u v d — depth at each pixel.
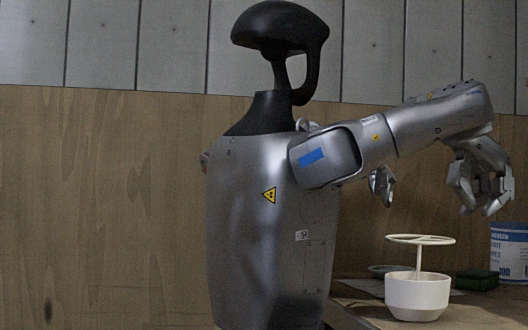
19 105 1.386
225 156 1.020
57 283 1.401
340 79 1.528
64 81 1.407
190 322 1.459
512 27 1.619
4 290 1.378
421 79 1.567
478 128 0.903
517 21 1.622
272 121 0.988
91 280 1.416
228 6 1.476
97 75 1.419
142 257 1.438
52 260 1.399
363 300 1.183
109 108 1.424
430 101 0.908
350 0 1.533
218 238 1.030
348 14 1.532
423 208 1.568
